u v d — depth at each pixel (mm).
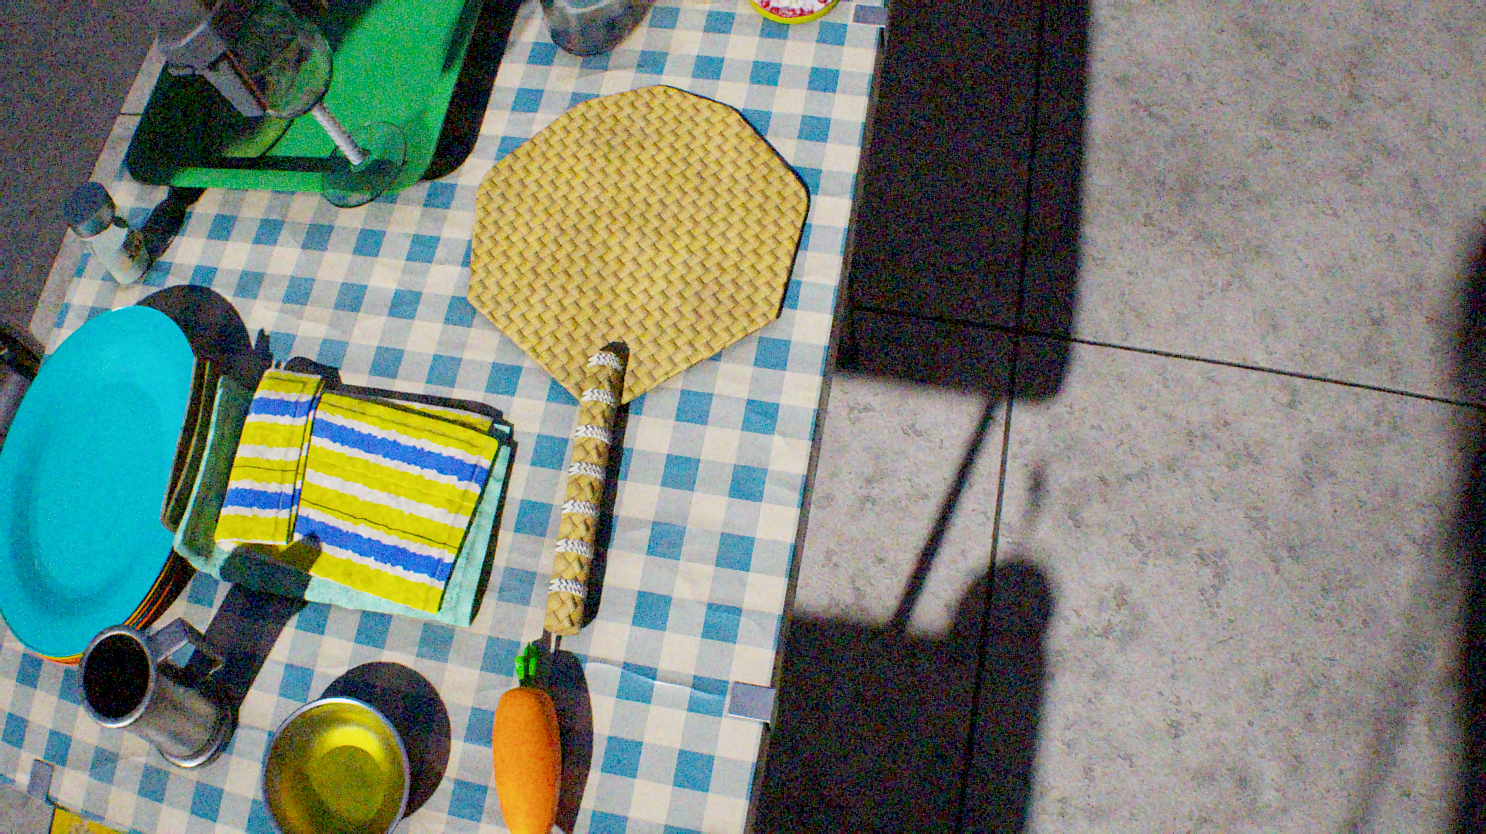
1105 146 1863
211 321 931
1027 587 1606
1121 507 1638
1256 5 1961
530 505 851
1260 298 1744
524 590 828
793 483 844
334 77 1013
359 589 816
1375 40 1922
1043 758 1517
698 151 948
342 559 824
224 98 1010
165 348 882
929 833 1493
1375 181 1810
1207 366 1708
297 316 926
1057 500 1649
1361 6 1953
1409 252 1757
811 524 1662
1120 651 1562
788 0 987
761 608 812
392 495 840
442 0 1037
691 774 772
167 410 872
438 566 818
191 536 812
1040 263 1791
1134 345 1730
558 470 860
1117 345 1736
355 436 859
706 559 827
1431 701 1492
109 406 882
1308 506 1615
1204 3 1967
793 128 957
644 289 901
